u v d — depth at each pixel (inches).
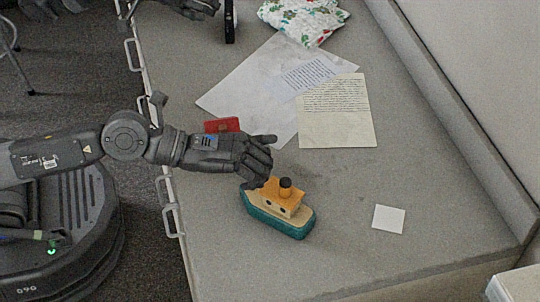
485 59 43.26
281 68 53.90
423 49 50.75
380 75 53.43
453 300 46.65
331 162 47.24
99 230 72.12
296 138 48.78
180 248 81.95
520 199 41.51
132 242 82.52
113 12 113.61
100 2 59.22
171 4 54.53
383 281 41.11
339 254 42.11
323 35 55.83
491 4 41.33
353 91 52.14
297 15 56.65
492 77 42.88
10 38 103.96
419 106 51.08
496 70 42.27
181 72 53.56
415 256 42.06
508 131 42.39
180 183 45.89
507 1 39.65
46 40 108.45
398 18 53.46
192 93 51.93
